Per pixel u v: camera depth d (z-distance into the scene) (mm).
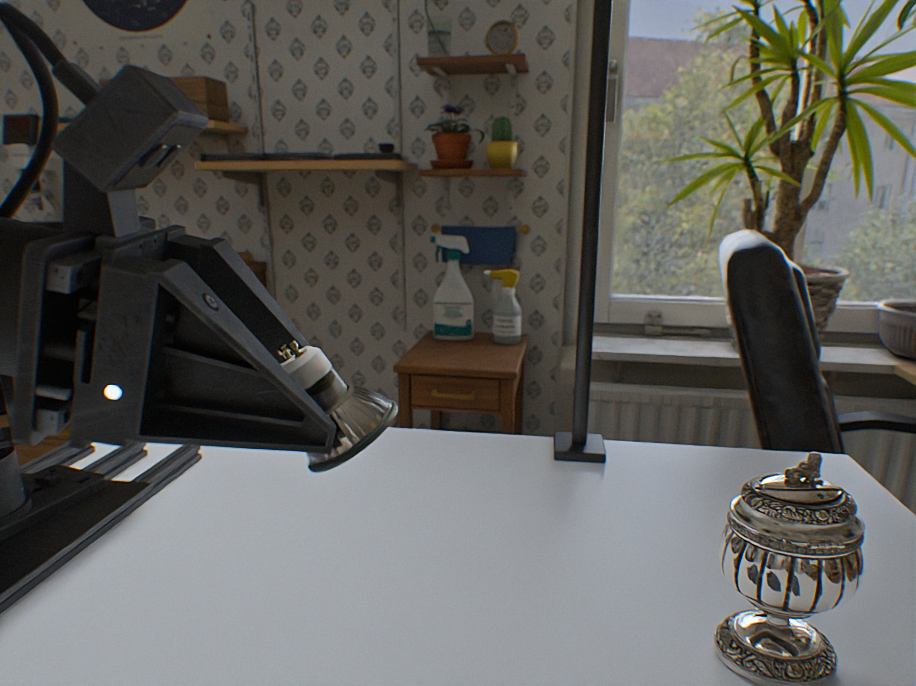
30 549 481
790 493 365
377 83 1552
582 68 1532
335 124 1598
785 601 362
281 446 242
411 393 1366
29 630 429
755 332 863
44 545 486
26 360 200
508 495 619
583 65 1530
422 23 1497
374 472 670
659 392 1527
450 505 599
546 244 1575
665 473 667
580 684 382
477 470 674
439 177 1462
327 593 469
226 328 219
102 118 208
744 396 1493
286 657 404
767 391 862
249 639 421
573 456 694
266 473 667
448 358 1385
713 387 1585
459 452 721
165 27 1616
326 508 594
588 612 447
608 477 658
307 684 382
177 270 215
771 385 859
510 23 1372
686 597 464
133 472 670
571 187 1609
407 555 517
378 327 1719
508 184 1551
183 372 236
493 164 1448
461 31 1485
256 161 1436
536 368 1664
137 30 1632
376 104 1566
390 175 1514
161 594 467
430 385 1338
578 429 707
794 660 381
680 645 415
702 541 538
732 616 422
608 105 1503
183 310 229
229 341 219
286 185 1665
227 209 1714
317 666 397
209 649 411
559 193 1537
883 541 538
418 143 1571
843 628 431
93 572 494
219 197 1710
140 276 202
